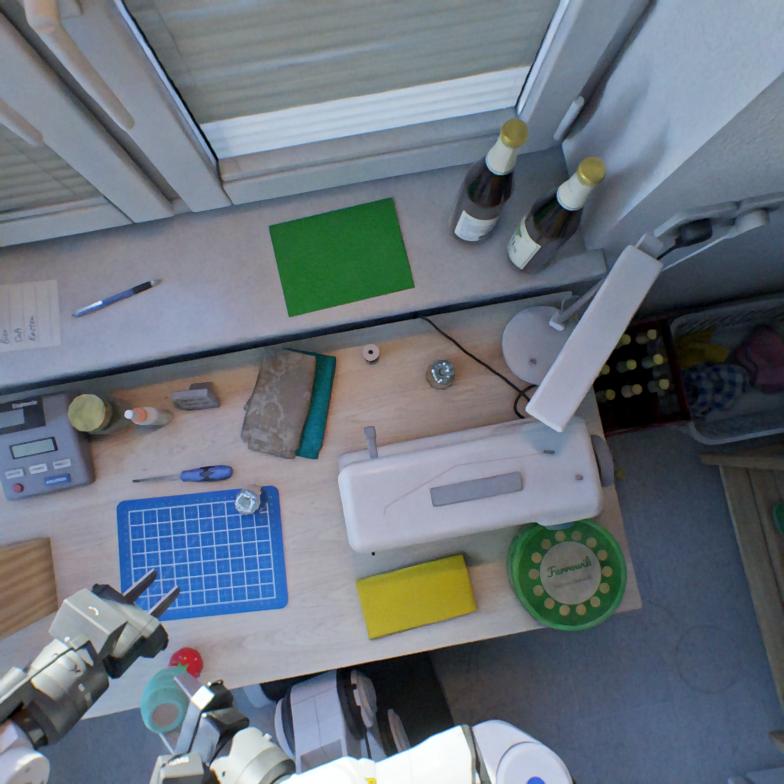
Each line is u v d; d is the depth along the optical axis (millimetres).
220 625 935
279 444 938
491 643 1656
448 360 982
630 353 1599
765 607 1573
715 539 1689
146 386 974
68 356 798
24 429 907
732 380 1621
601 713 1638
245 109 611
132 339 800
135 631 658
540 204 656
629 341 1474
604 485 717
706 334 1719
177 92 577
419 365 980
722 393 1610
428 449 705
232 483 959
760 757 1629
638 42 595
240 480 959
